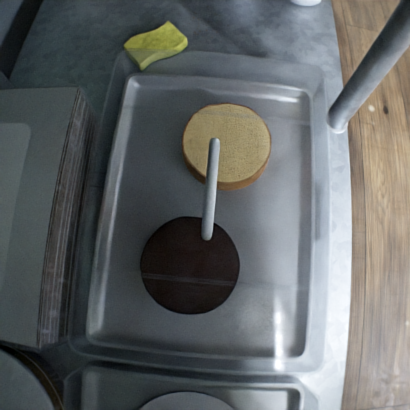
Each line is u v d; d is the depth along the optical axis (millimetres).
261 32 636
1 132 422
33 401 389
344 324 503
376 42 375
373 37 1018
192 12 645
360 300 804
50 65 606
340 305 510
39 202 398
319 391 475
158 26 633
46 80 597
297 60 621
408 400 736
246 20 643
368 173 889
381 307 800
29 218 393
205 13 645
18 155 414
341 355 490
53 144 418
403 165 900
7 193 401
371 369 759
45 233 389
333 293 515
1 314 362
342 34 1012
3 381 393
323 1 670
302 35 639
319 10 661
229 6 652
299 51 627
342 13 1040
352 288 811
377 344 776
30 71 602
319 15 657
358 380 752
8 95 436
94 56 612
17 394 390
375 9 1058
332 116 556
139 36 594
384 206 867
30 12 793
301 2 651
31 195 400
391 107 947
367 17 1043
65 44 620
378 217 859
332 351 492
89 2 651
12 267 377
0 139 419
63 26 632
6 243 385
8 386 392
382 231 850
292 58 622
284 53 624
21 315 363
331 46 635
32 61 609
